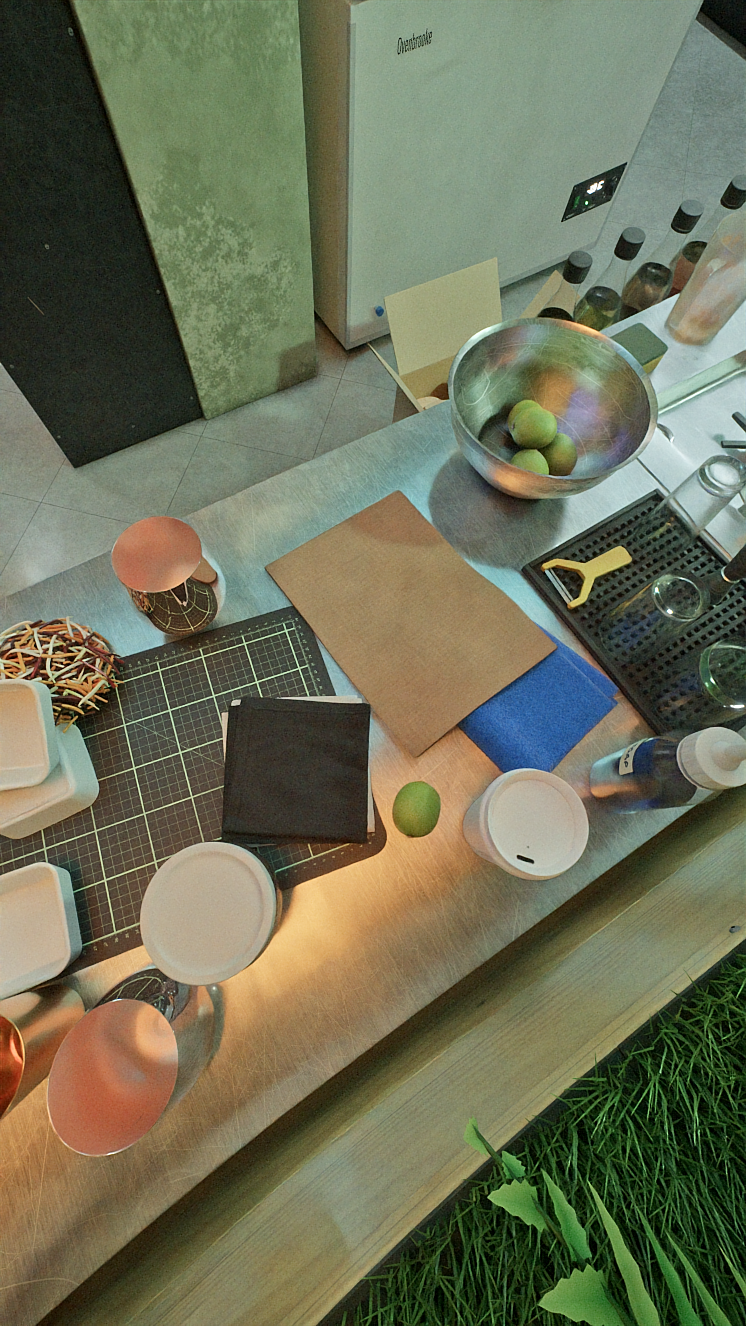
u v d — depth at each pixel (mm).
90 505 1637
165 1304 361
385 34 1213
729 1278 259
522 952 527
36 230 1161
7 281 1204
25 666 504
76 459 1652
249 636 591
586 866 529
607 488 692
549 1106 277
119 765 536
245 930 398
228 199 1278
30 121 1041
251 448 1742
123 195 1187
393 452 694
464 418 670
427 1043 464
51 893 486
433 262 1740
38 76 1007
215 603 550
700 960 313
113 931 486
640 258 2160
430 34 1259
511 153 1588
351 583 618
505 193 1681
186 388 1650
